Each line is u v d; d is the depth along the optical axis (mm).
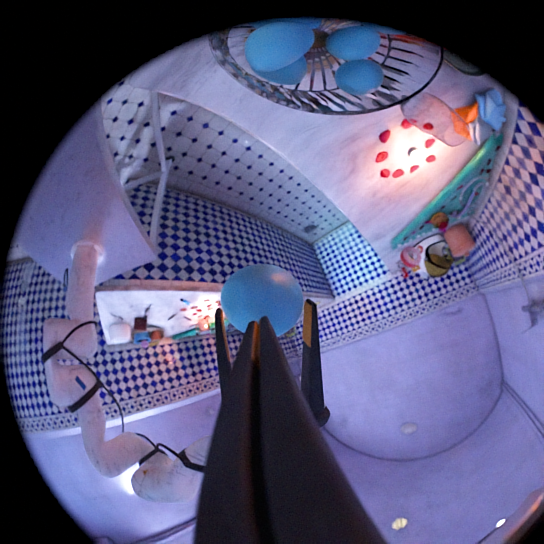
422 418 1645
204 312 1078
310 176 402
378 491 1364
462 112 129
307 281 1746
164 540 355
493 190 430
